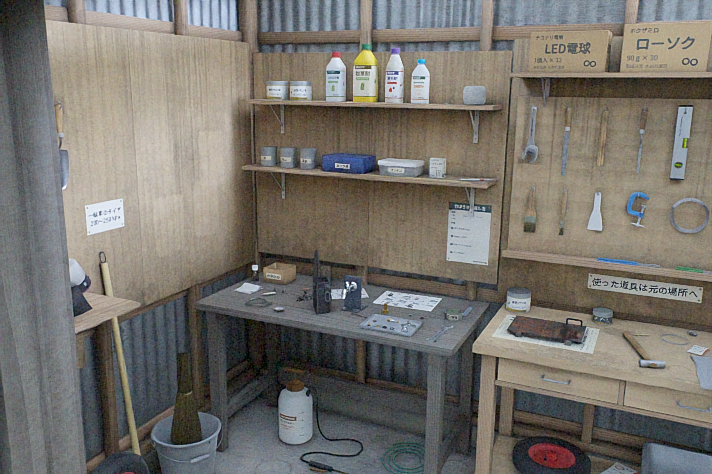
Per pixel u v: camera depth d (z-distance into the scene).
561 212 2.945
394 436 3.535
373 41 3.281
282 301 3.224
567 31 2.637
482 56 3.013
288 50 3.521
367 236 3.451
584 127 2.861
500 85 3.005
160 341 3.246
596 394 2.543
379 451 3.389
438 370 2.742
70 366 0.559
